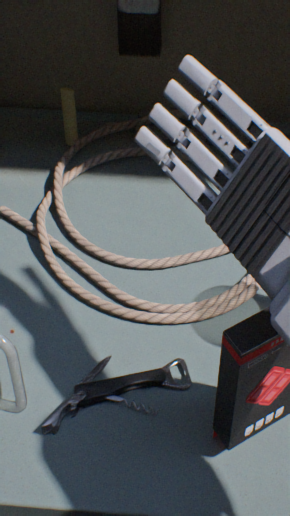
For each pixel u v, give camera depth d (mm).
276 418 618
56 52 905
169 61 899
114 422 640
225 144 523
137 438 629
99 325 711
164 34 876
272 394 584
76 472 608
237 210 502
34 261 768
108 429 635
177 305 714
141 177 856
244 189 502
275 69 894
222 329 707
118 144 897
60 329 708
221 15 853
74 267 762
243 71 899
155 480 603
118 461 615
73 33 885
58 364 681
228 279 750
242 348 522
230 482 602
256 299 732
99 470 610
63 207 806
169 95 545
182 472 608
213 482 602
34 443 626
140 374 660
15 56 914
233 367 537
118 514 586
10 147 894
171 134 547
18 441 628
